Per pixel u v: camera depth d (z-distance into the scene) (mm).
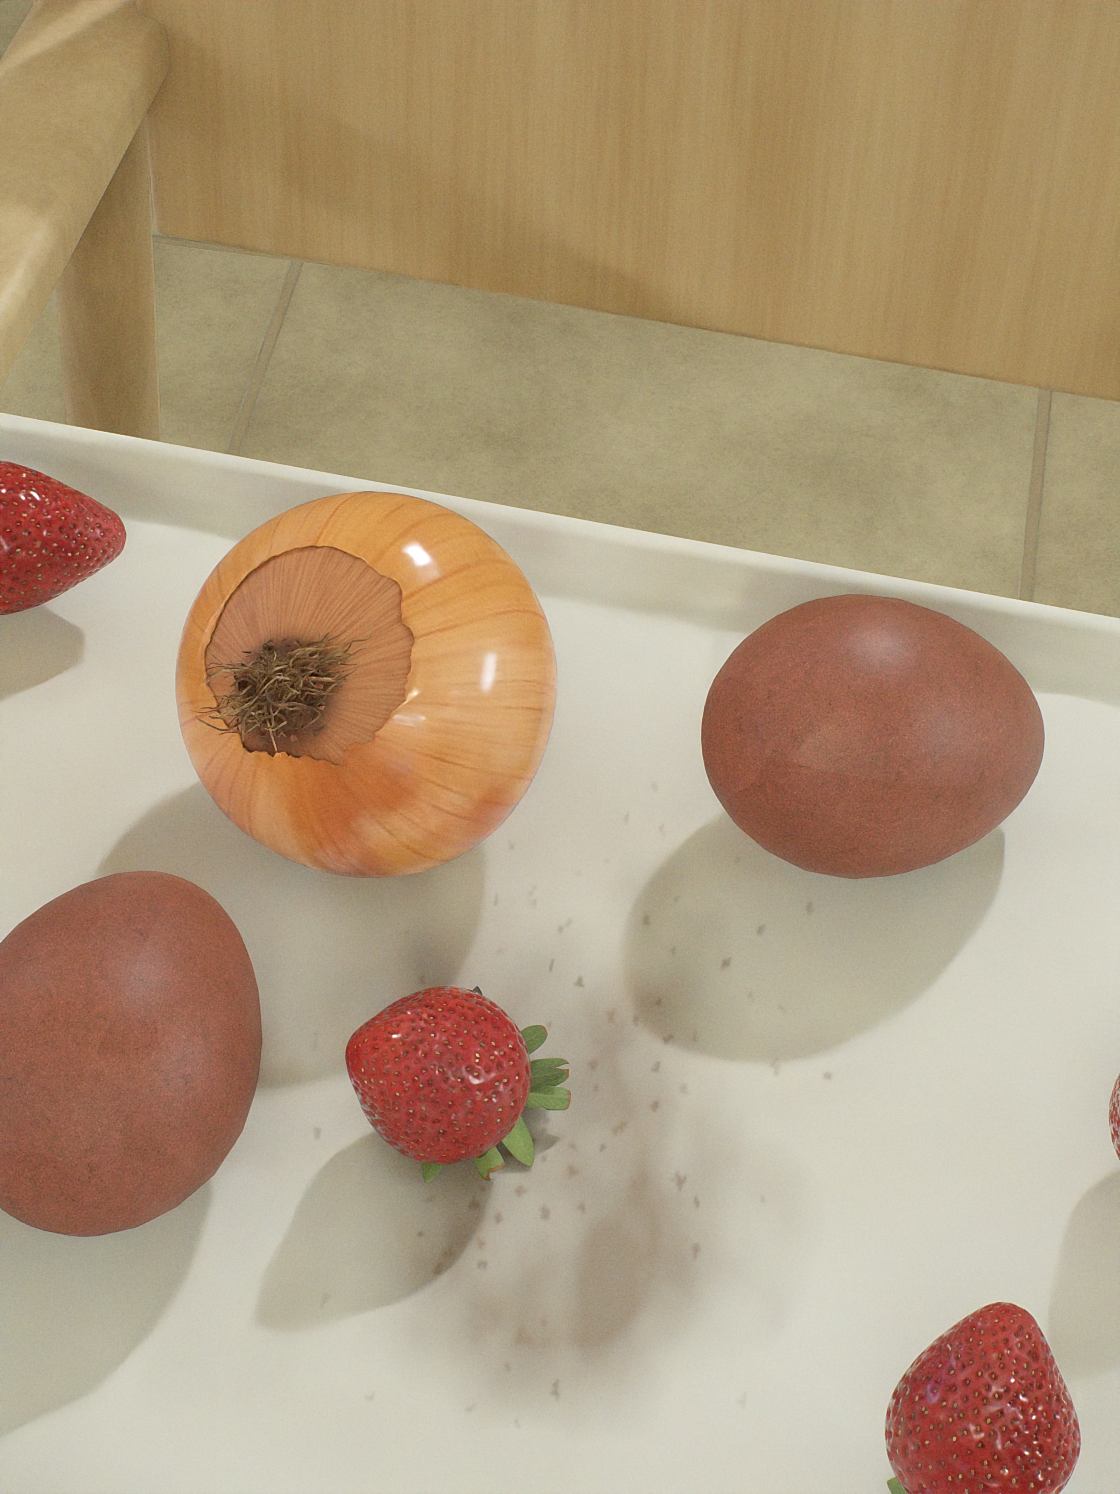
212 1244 642
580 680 746
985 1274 643
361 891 703
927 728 665
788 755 664
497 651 660
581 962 692
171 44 927
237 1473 609
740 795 675
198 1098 613
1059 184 892
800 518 1861
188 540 772
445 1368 625
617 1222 648
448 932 696
